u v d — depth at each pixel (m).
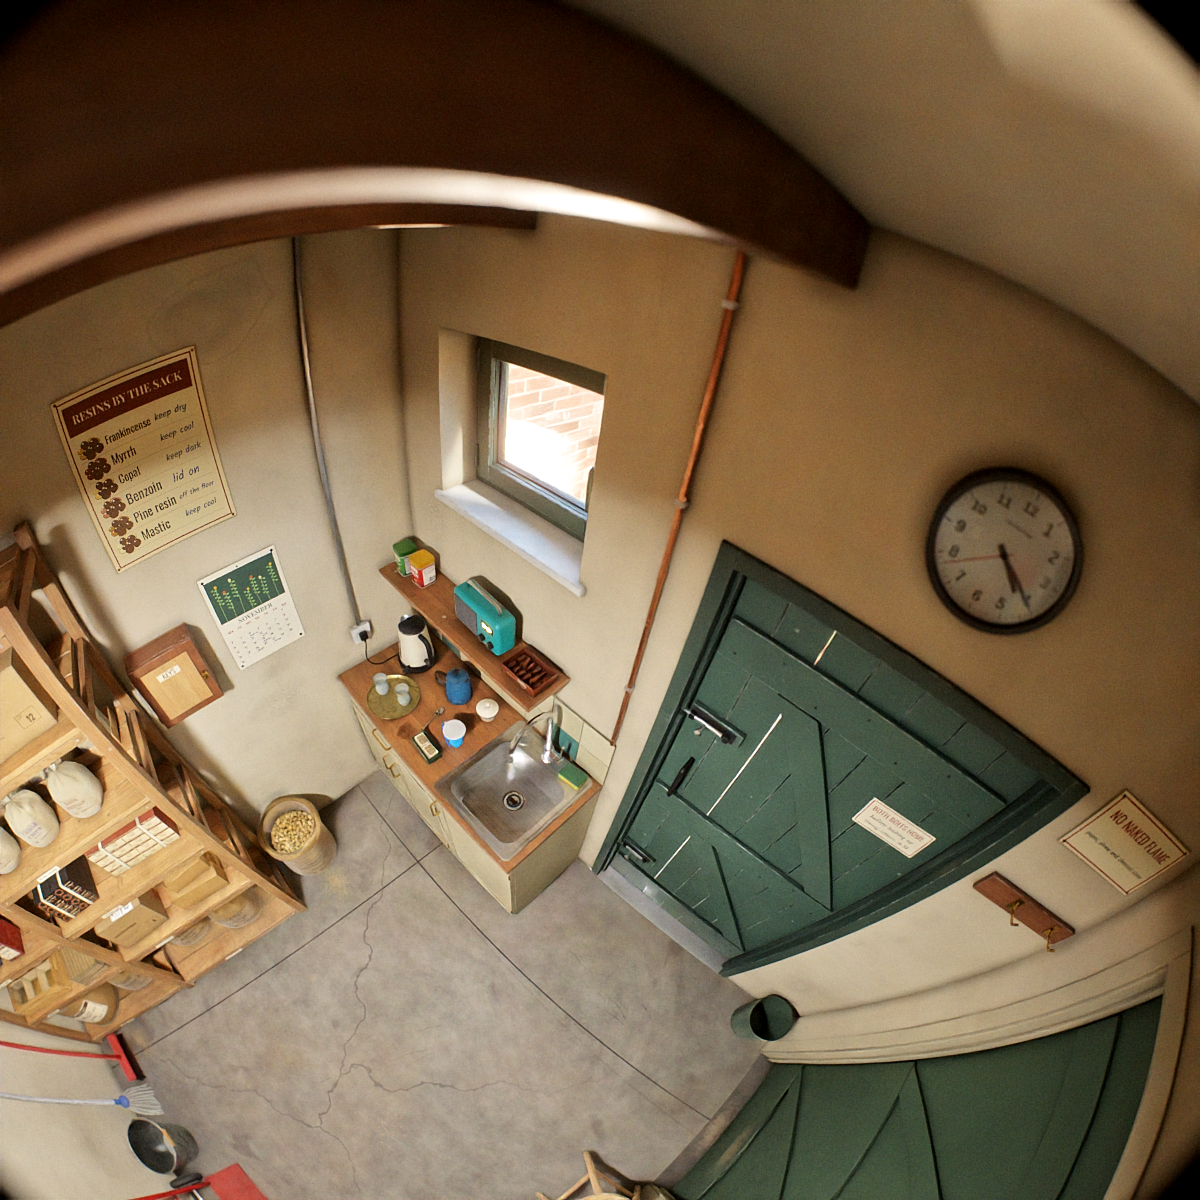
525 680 1.520
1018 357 0.431
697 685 1.255
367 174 0.118
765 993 1.753
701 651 1.120
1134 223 0.081
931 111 0.116
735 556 0.927
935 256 0.442
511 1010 1.744
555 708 1.726
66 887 0.800
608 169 0.185
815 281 0.583
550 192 0.178
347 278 1.121
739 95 0.190
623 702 1.396
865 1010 1.244
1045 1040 0.478
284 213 0.497
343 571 1.718
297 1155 0.954
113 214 0.064
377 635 2.062
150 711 1.283
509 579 1.562
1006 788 0.752
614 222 0.741
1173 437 0.291
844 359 0.619
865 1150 0.641
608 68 0.138
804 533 0.812
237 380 1.054
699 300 0.728
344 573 1.725
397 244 1.160
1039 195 0.135
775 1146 0.971
